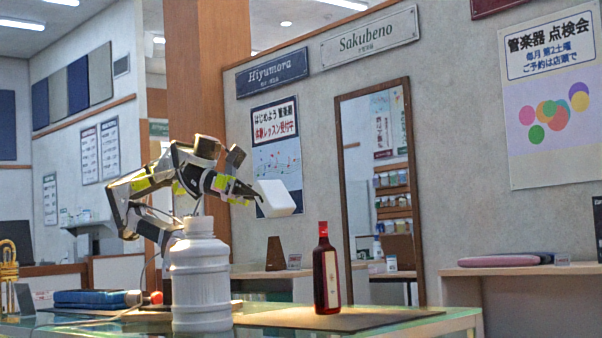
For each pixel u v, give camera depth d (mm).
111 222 1777
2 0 7687
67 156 8958
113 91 8011
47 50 9478
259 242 4999
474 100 3648
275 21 9142
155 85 11320
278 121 4836
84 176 8561
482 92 3611
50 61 9398
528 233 3409
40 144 9639
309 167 4606
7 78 9758
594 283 3150
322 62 4490
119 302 1977
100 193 8241
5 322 1906
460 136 3712
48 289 6770
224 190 1629
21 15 8203
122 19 7859
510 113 3479
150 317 1597
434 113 3841
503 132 3517
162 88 11401
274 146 4867
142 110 7592
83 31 8626
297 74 4673
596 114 3151
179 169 1664
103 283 7100
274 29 9484
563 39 3272
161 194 7777
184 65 5397
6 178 9608
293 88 4733
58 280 6844
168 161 1680
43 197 9525
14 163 9701
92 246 8321
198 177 1649
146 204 1809
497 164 3542
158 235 1700
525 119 3416
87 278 7027
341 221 4378
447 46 3779
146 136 7569
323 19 9210
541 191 3359
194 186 1661
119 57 7877
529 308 3391
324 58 4476
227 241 5225
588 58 3181
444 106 3791
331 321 1330
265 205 1587
